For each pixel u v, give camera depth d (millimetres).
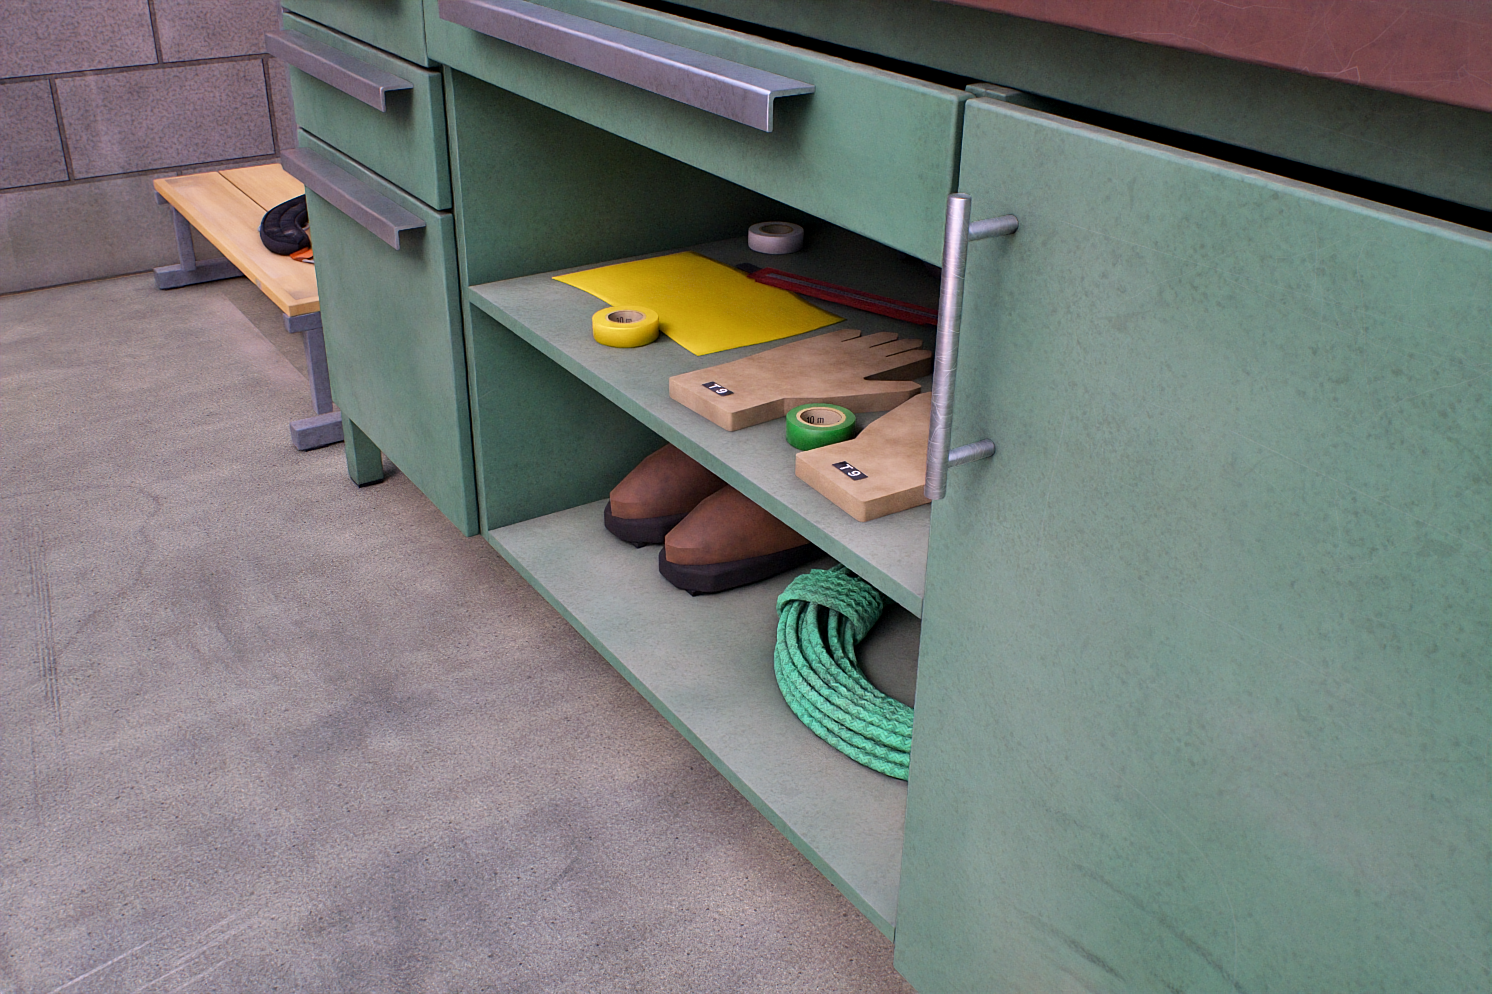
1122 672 742
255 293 2738
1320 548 617
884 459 1051
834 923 1257
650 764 1456
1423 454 563
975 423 793
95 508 1941
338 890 1286
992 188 735
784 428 1139
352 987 1184
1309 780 654
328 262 1775
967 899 918
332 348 1855
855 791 1178
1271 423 623
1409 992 634
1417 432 563
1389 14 516
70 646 1636
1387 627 597
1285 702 654
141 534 1877
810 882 1304
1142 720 738
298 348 2481
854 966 1212
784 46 869
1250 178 601
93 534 1875
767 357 1230
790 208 1628
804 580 1398
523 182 1430
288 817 1375
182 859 1320
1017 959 887
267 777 1429
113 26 2633
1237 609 665
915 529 990
